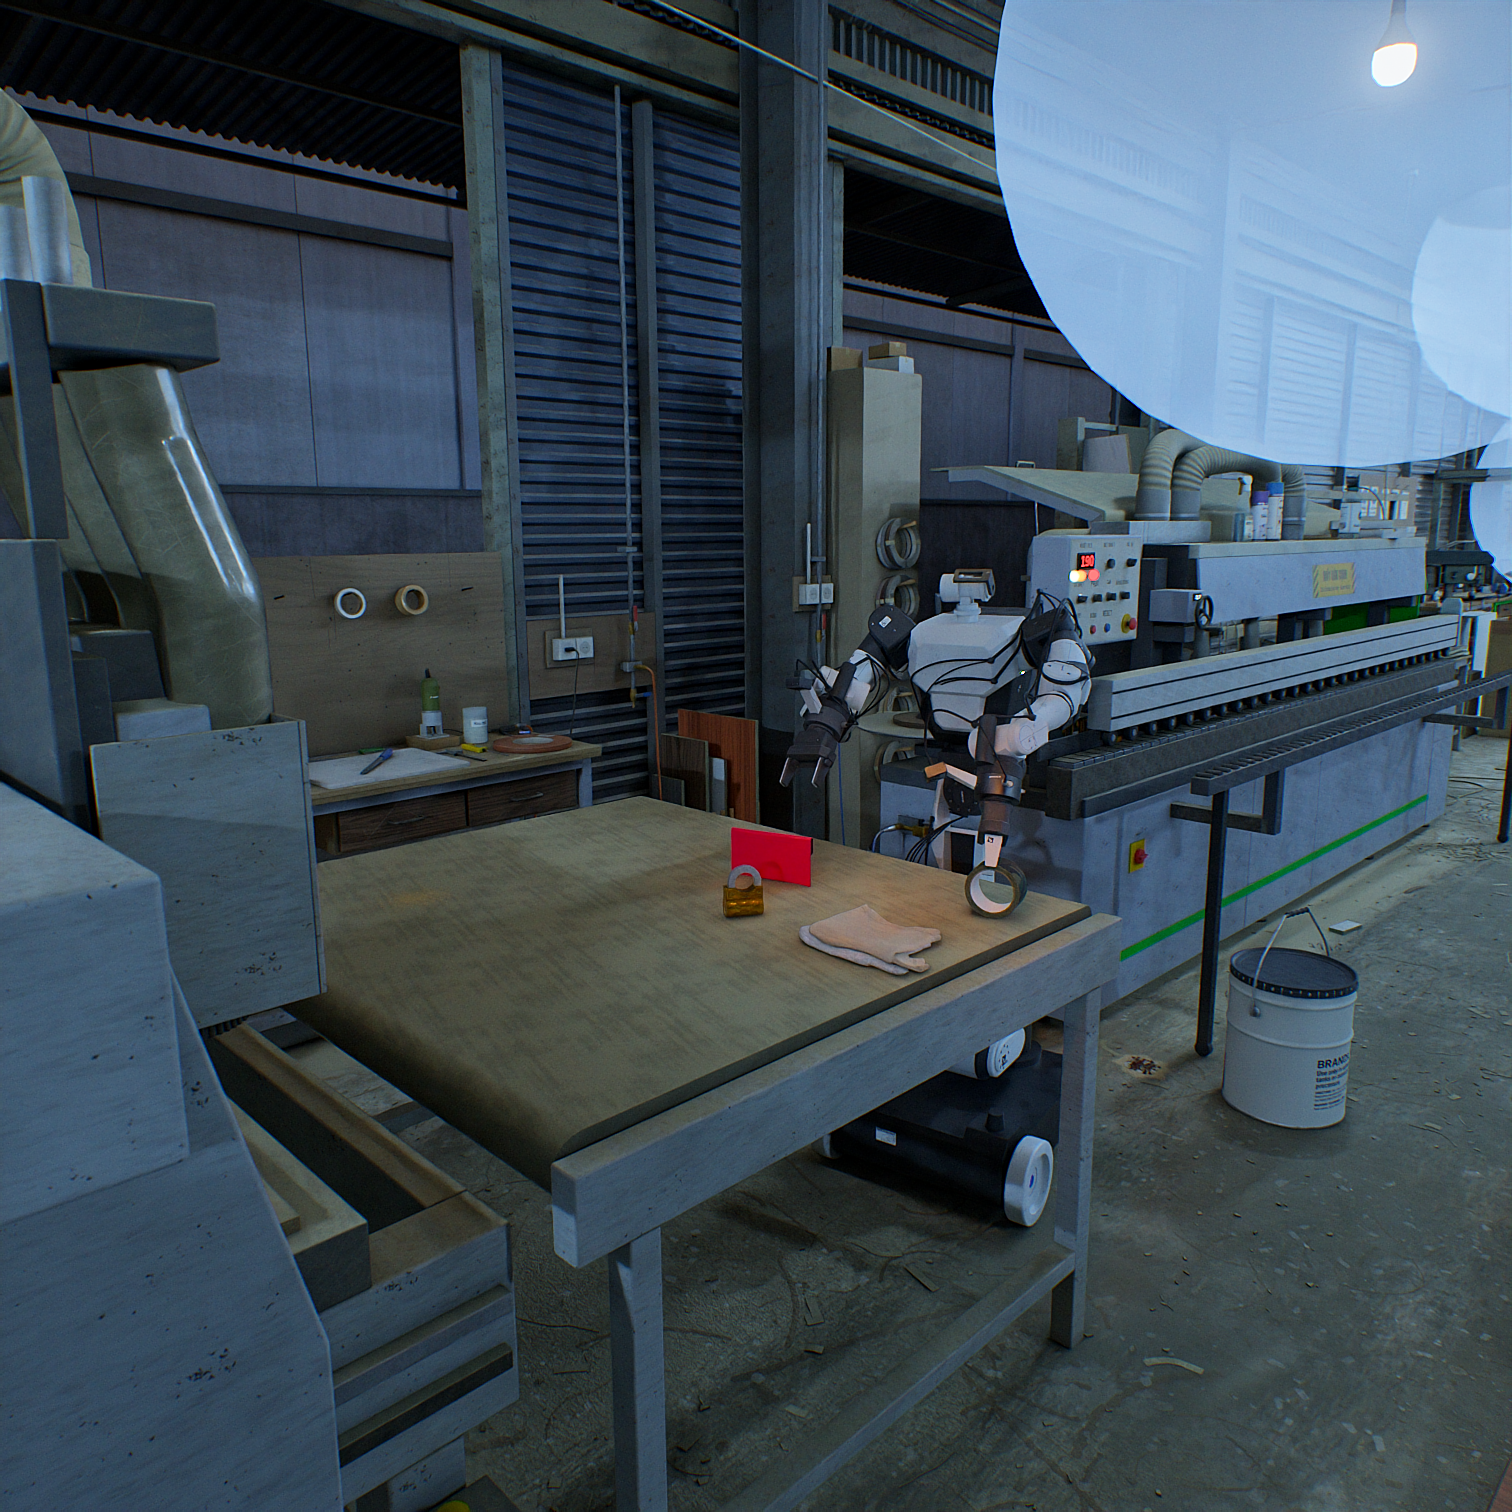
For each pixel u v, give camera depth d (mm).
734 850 2467
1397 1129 3156
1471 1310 2426
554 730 4958
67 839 979
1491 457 13320
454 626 4416
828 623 5231
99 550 1333
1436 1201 2818
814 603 5033
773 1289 2514
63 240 1154
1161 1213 2779
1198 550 4150
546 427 4738
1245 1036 3211
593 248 4774
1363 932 4686
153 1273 992
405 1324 1318
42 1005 833
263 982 1285
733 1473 2024
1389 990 4099
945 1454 2061
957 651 2718
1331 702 4966
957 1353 2009
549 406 4739
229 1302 1043
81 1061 856
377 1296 1288
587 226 4732
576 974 1926
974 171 6030
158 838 1188
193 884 1219
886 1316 2424
